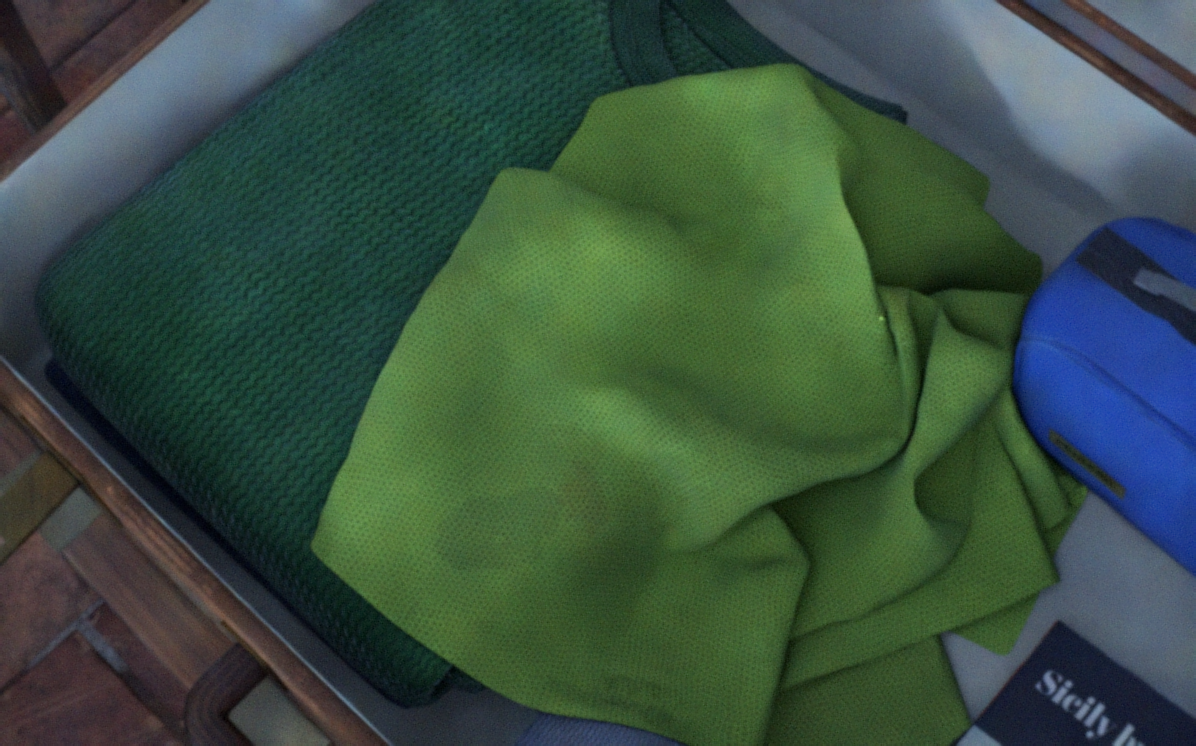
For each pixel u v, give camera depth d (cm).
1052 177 93.0
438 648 79.3
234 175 90.2
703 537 83.2
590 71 93.0
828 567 85.0
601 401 82.2
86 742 142.8
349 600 81.0
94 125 90.0
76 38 171.2
